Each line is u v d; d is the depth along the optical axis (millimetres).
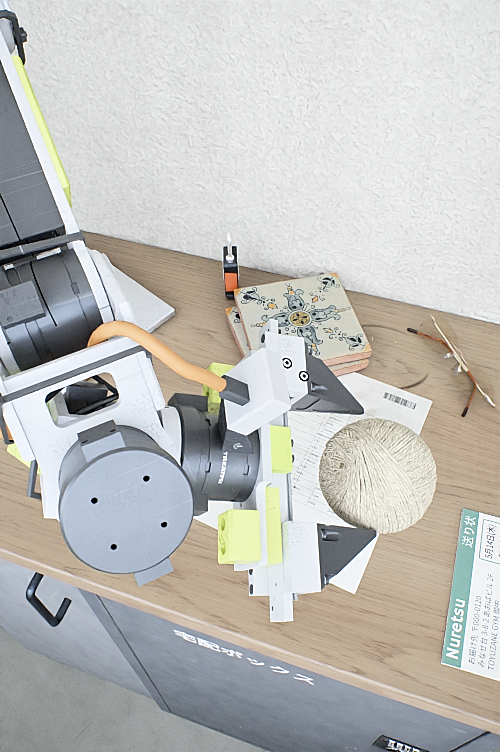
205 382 318
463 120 588
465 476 632
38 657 1327
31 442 311
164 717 1253
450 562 577
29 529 602
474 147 605
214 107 666
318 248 768
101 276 336
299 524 391
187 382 710
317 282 764
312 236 757
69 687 1290
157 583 569
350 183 683
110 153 761
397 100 595
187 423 376
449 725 600
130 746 1221
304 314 730
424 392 697
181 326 763
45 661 1322
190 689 923
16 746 1221
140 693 1215
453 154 617
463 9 516
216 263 832
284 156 684
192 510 295
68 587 722
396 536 593
